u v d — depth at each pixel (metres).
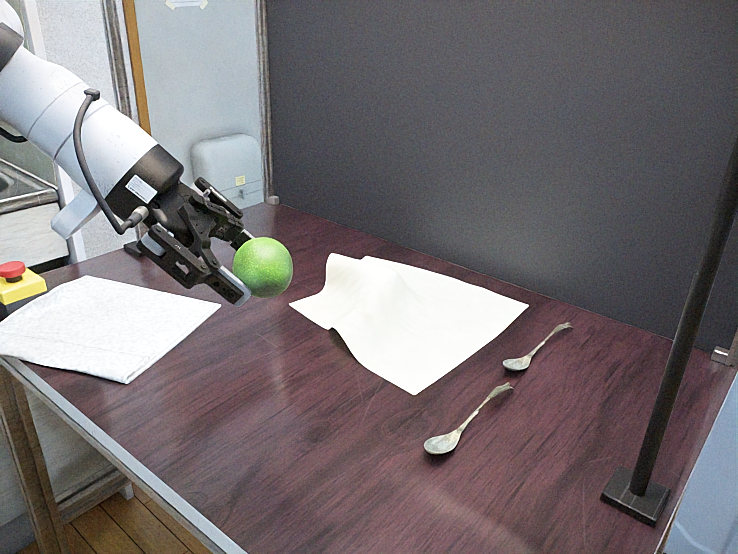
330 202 1.399
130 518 1.525
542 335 0.997
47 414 1.348
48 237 1.224
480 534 0.639
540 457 0.744
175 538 1.477
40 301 1.006
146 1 1.856
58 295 1.040
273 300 1.074
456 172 1.154
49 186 1.231
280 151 1.449
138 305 1.037
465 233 1.188
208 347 0.935
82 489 1.329
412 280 1.157
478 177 1.127
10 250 1.175
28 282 0.992
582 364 0.926
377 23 1.155
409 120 1.183
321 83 1.295
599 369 0.915
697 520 1.285
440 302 1.083
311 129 1.360
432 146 1.169
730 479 1.208
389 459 0.733
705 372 0.917
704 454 1.227
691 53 0.844
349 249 1.280
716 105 0.845
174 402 0.815
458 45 1.064
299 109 1.363
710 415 0.826
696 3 0.820
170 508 0.730
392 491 0.688
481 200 1.139
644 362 0.936
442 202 1.198
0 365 1.082
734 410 1.157
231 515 0.651
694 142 0.878
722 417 1.177
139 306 1.034
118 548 1.446
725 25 0.808
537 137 1.028
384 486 0.694
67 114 0.500
